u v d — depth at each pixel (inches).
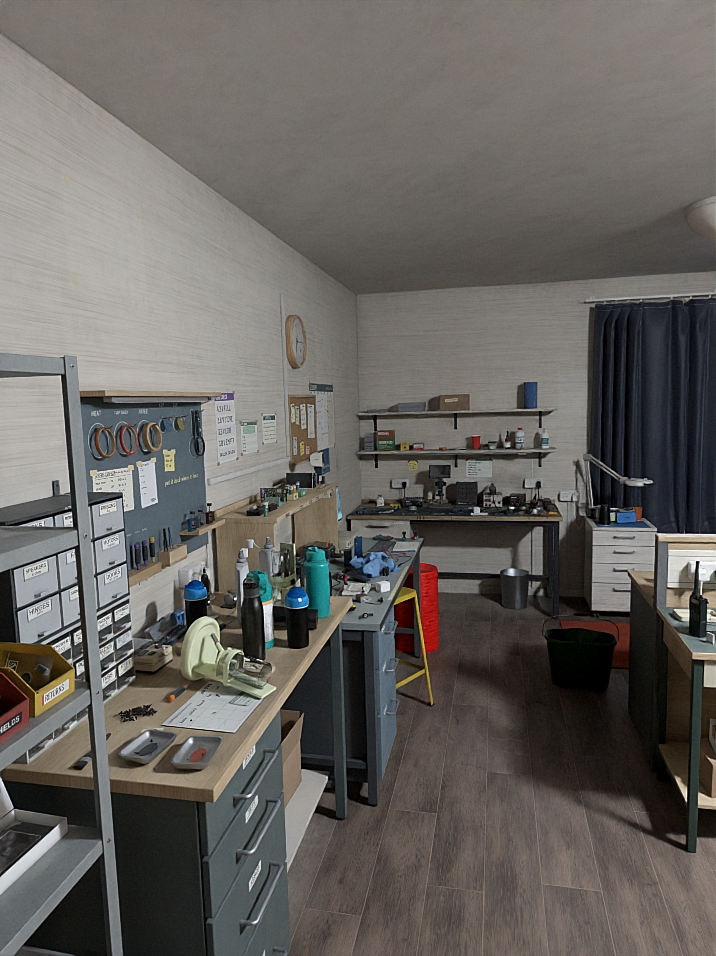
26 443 64.89
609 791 108.75
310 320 164.61
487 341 211.19
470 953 77.82
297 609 79.46
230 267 115.01
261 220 127.03
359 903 86.07
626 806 104.66
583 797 107.33
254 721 62.18
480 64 70.08
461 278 194.52
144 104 77.04
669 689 111.41
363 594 114.34
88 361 74.81
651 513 202.83
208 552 105.83
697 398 194.74
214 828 54.26
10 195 62.86
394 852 95.59
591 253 165.37
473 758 119.93
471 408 214.80
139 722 62.65
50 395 68.41
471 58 68.78
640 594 124.08
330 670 106.34
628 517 194.73
